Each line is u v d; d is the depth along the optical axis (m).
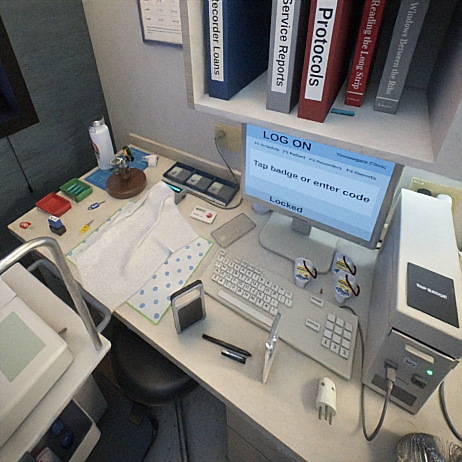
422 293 0.495
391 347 0.520
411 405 0.557
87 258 0.877
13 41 1.024
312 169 0.768
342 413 0.573
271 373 0.631
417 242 0.587
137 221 1.006
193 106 0.646
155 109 1.261
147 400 0.779
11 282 0.783
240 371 0.635
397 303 0.485
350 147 0.495
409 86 0.697
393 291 0.527
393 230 0.688
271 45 0.539
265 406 0.584
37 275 1.321
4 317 0.639
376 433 0.499
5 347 0.588
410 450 0.529
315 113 0.547
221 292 0.767
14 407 0.515
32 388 0.541
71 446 0.733
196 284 0.657
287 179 0.826
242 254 0.888
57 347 0.587
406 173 0.815
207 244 0.921
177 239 0.938
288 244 0.899
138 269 0.848
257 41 0.715
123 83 1.300
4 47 1.001
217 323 0.720
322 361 0.636
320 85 0.519
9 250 1.181
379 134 0.511
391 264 0.608
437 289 0.501
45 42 1.121
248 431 0.624
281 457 0.588
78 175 1.394
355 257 0.872
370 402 0.587
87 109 1.355
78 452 0.689
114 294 0.785
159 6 1.009
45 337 0.603
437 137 0.457
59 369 0.590
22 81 1.077
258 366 0.642
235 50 0.622
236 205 1.057
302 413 0.574
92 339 0.616
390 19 0.663
